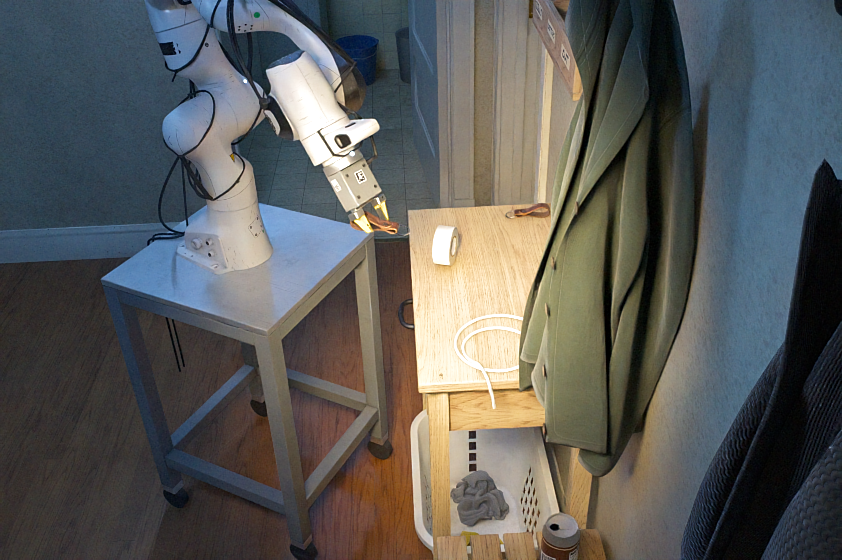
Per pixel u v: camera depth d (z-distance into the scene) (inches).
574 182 43.46
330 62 56.72
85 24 111.77
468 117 120.67
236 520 87.49
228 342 112.66
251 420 99.93
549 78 76.94
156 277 72.61
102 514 88.76
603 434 47.64
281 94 52.65
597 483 66.75
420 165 154.97
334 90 56.11
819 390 20.20
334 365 107.90
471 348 59.82
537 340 49.53
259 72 177.36
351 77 56.37
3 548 85.50
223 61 65.76
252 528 86.54
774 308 33.01
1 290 125.03
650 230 44.07
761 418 22.69
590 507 69.90
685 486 45.00
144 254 75.83
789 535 20.36
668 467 47.85
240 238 71.99
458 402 59.22
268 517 87.67
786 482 21.91
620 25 37.87
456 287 66.25
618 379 46.66
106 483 92.38
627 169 40.00
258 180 152.14
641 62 36.55
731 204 36.80
